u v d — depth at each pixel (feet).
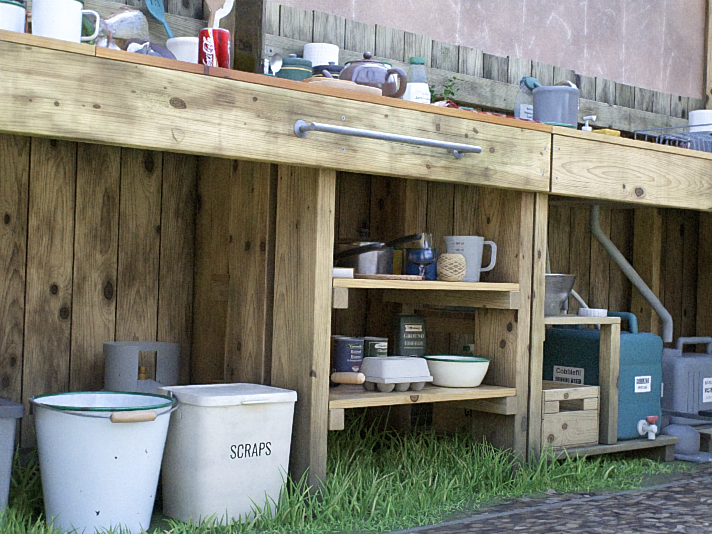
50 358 8.611
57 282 8.639
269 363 8.187
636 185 9.932
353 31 10.580
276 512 7.663
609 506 8.476
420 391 8.635
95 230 8.843
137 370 8.151
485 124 8.603
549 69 12.498
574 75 12.794
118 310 8.986
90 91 6.404
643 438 10.577
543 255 9.335
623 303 13.483
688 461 10.724
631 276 11.481
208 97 6.932
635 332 10.575
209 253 9.296
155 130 6.688
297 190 7.899
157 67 6.693
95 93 6.425
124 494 6.954
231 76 7.040
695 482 9.600
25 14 7.116
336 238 10.488
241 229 8.396
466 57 11.604
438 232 11.378
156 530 7.234
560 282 9.796
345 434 9.264
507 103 11.833
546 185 9.096
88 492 6.878
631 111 13.290
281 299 8.002
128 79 6.563
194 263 9.479
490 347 9.341
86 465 6.855
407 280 8.357
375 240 9.190
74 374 8.743
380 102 7.878
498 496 8.716
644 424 10.482
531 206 9.211
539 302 9.311
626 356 10.345
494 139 8.673
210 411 7.287
